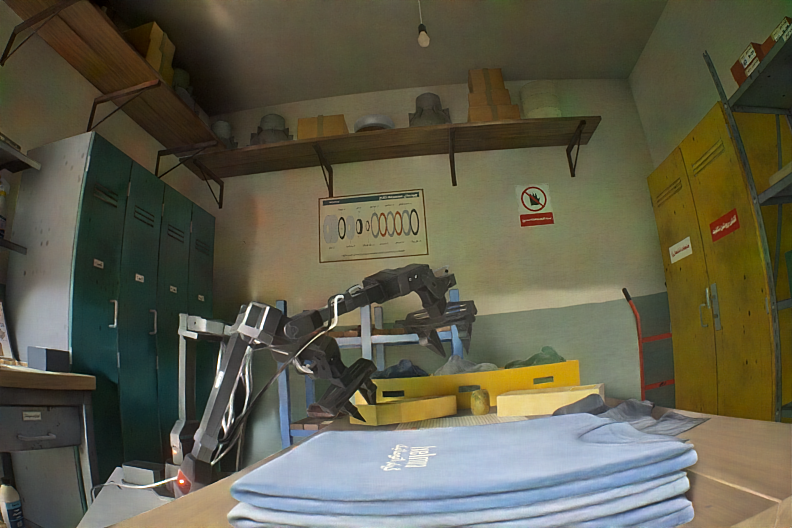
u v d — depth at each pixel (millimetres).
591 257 2881
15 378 860
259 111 3516
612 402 883
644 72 2885
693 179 1786
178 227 2180
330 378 916
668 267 2115
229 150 2930
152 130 2525
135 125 2513
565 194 3024
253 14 2483
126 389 1570
